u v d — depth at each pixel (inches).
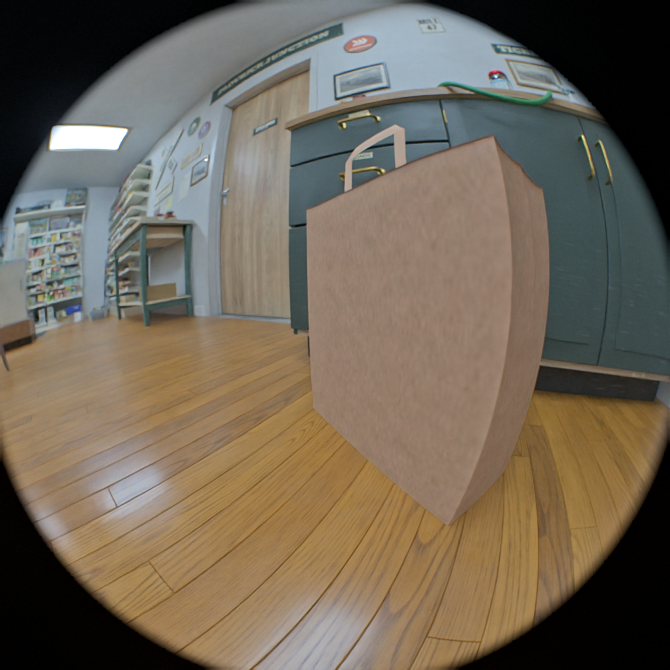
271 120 53.01
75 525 4.95
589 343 14.83
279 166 55.91
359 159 22.64
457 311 8.26
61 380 21.63
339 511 10.71
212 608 4.40
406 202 9.51
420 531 8.88
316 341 19.29
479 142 5.50
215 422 18.60
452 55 21.99
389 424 12.61
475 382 7.85
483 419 7.54
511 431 9.54
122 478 10.13
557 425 14.28
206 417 19.21
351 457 15.12
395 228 10.49
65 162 50.61
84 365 28.84
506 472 11.39
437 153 7.26
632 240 8.99
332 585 6.39
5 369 19.51
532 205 7.06
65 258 89.08
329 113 21.71
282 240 60.67
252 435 17.31
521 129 12.66
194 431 16.99
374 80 33.25
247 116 56.72
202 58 35.78
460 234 7.50
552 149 11.63
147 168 84.14
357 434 15.56
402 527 9.32
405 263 10.34
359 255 13.26
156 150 84.93
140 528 7.19
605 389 15.47
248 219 64.90
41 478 6.05
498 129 14.09
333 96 39.17
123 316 96.54
